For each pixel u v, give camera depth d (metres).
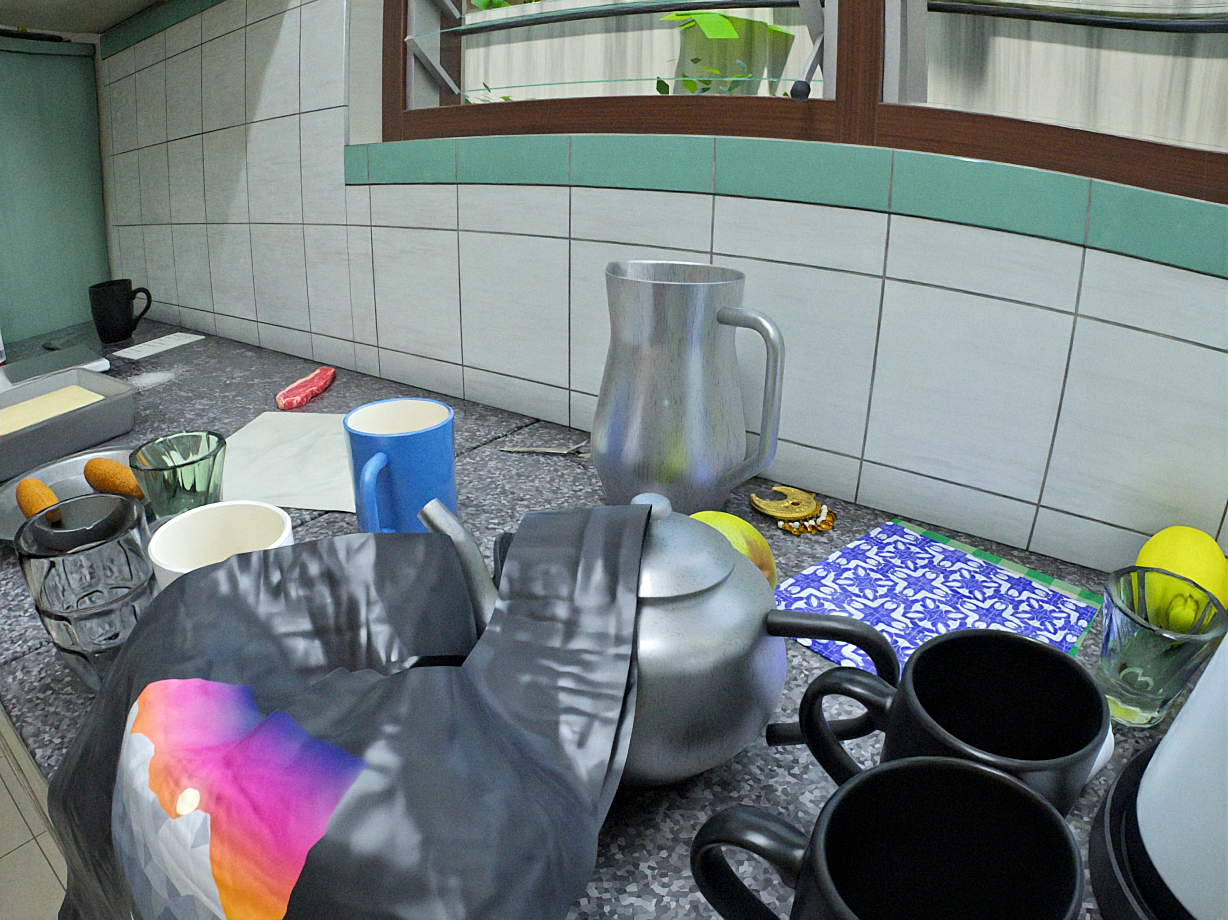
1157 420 0.470
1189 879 0.222
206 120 1.022
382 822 0.195
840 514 0.617
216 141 1.019
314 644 0.332
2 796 1.200
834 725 0.329
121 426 0.742
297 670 0.325
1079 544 0.531
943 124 0.546
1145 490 0.489
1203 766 0.229
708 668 0.299
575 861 0.217
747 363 0.652
